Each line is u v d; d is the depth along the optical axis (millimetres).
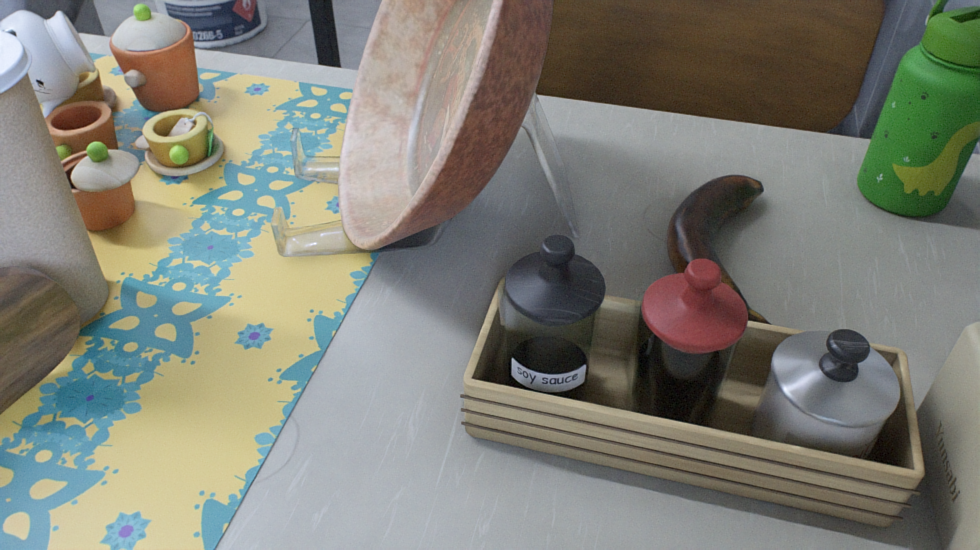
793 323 568
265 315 572
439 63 676
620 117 768
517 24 470
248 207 664
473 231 643
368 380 530
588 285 449
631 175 699
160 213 658
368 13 2623
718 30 934
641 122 762
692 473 460
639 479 474
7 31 666
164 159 685
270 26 2554
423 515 457
